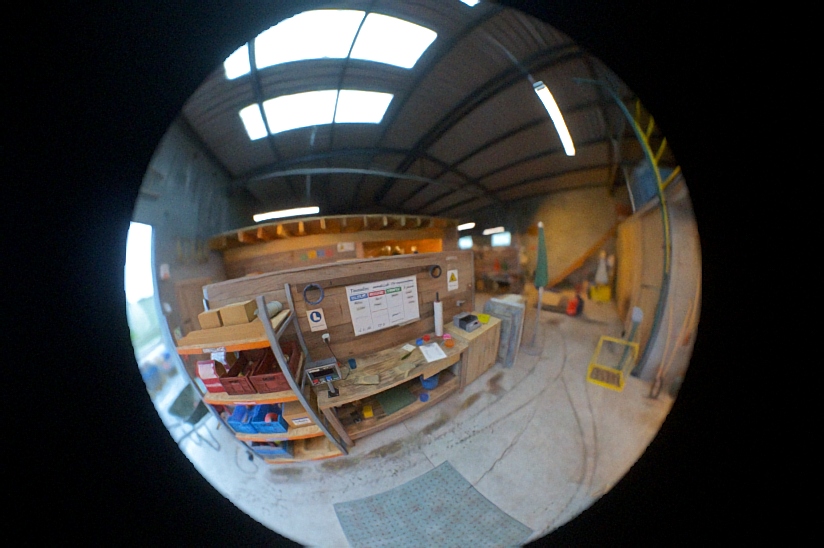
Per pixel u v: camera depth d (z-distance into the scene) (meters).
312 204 6.307
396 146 3.989
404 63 1.026
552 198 5.012
